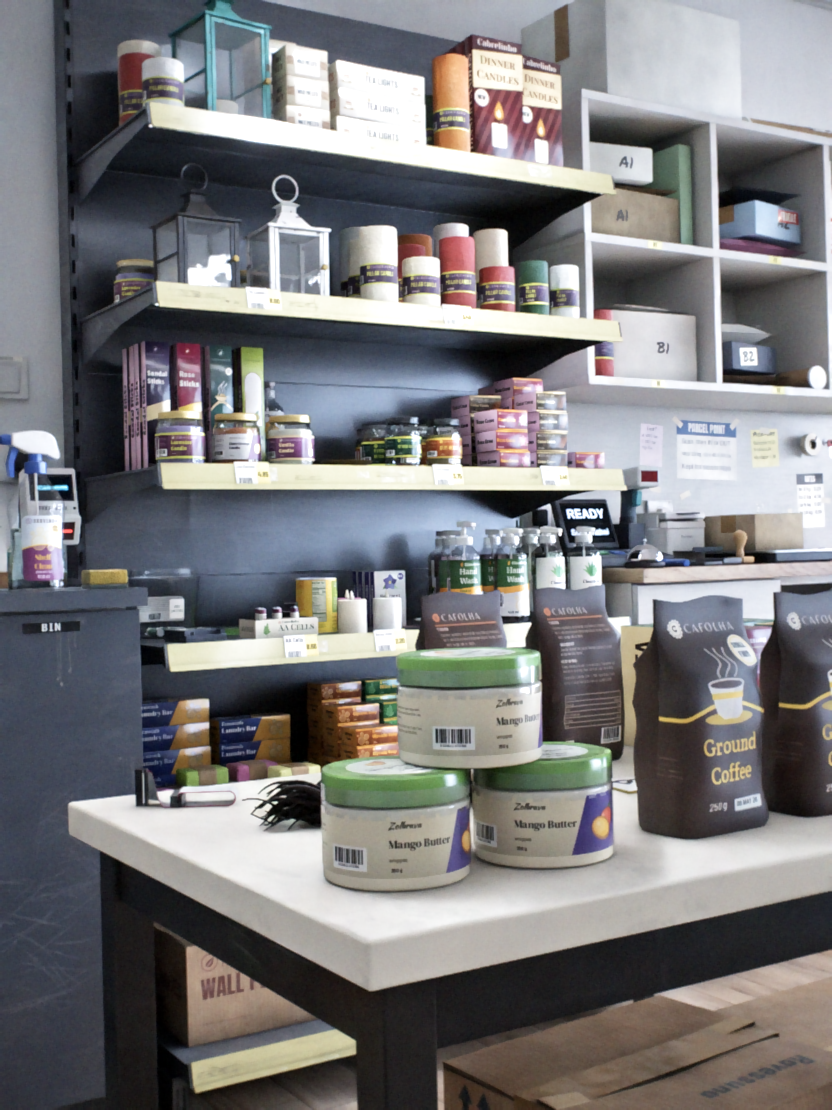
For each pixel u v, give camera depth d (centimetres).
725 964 90.5
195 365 249.7
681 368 316.5
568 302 277.8
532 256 312.7
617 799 112.6
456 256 262.9
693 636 99.7
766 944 92.5
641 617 284.8
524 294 273.3
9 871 208.1
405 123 259.2
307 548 283.7
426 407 299.5
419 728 87.3
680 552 317.4
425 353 299.5
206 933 98.8
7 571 240.1
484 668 86.0
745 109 366.9
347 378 289.2
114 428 262.3
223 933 96.2
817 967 305.3
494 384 288.5
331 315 242.4
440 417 301.3
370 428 266.8
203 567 271.5
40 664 211.1
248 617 276.4
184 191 270.5
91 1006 214.5
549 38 316.1
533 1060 117.5
